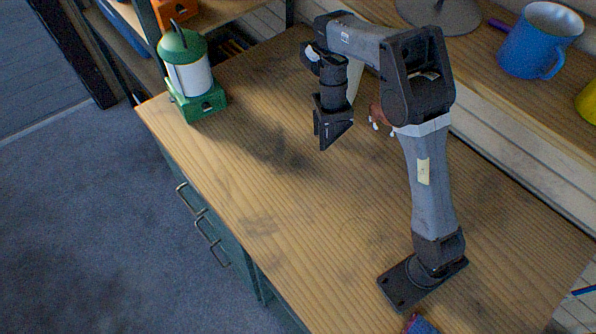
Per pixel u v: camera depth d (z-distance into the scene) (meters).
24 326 1.389
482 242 0.728
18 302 1.435
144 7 0.758
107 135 1.892
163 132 0.851
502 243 0.729
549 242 0.734
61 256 1.540
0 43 2.242
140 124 1.939
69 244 1.569
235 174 0.795
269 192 0.774
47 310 1.423
